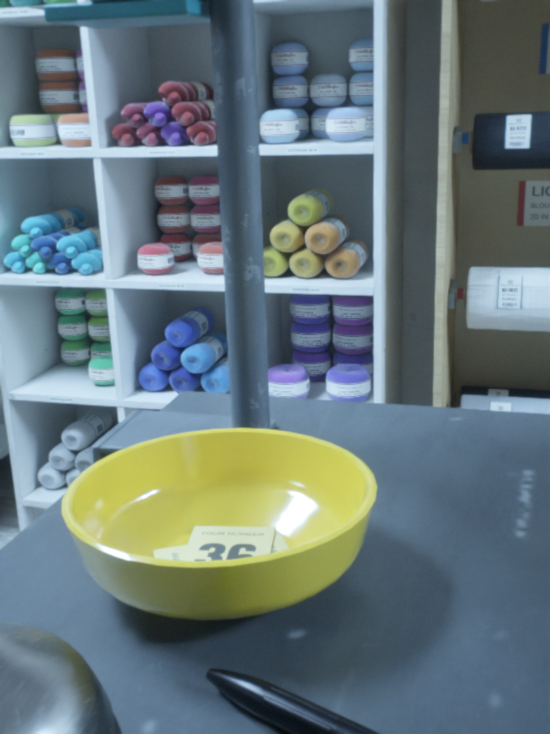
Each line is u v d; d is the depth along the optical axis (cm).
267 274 200.4
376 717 27.6
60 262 212.5
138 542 36.8
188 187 219.3
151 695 29.0
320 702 28.3
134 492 38.6
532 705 27.9
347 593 34.3
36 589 35.4
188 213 222.5
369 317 215.0
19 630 25.0
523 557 36.5
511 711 27.7
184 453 40.0
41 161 233.1
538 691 28.5
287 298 229.0
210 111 202.1
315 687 29.0
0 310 218.2
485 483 43.4
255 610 30.3
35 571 36.8
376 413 53.2
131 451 38.6
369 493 33.5
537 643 30.9
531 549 37.1
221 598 29.6
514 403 199.2
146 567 29.4
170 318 240.0
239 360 46.6
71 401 218.5
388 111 184.3
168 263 208.2
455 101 187.1
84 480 35.8
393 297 205.4
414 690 28.7
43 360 238.8
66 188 237.0
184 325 211.1
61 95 218.0
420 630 31.9
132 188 213.8
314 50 208.6
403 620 32.5
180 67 218.6
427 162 211.8
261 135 191.9
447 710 27.8
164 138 199.5
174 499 39.4
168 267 208.9
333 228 193.6
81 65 213.9
